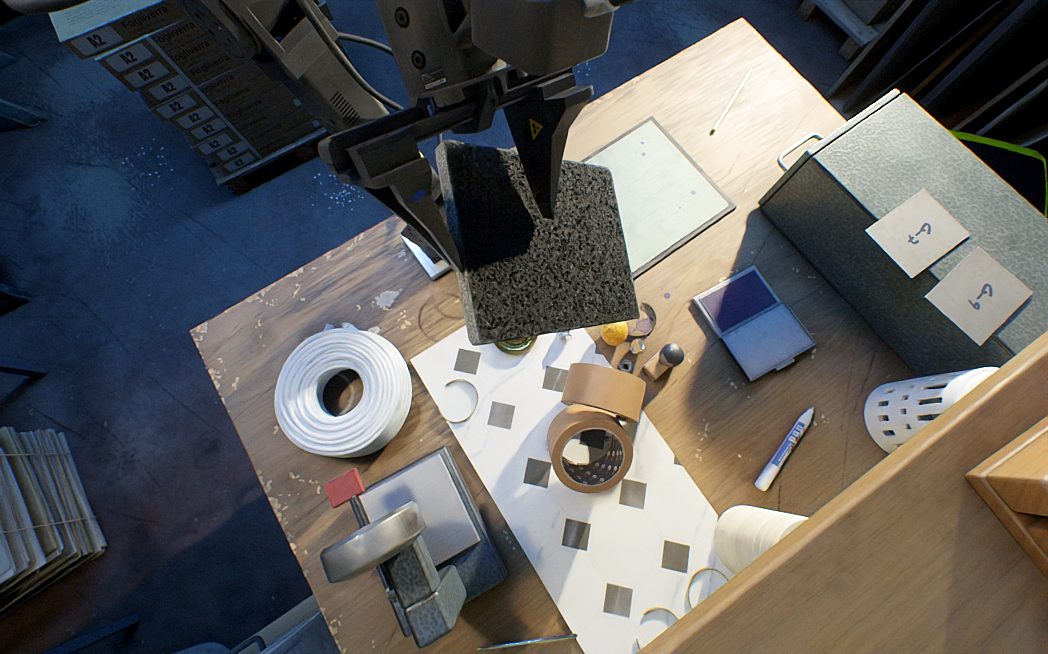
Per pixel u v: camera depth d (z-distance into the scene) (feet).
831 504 0.928
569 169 1.152
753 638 0.830
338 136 0.689
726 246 2.209
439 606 1.419
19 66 6.225
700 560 1.834
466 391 2.025
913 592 0.847
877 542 0.871
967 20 5.360
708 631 0.834
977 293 1.659
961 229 1.731
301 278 2.188
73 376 5.072
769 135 2.373
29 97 6.086
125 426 4.919
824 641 0.828
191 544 4.600
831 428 1.976
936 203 1.761
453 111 0.757
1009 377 0.955
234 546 4.591
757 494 1.908
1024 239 1.724
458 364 2.058
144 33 3.791
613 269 1.197
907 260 1.700
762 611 0.842
